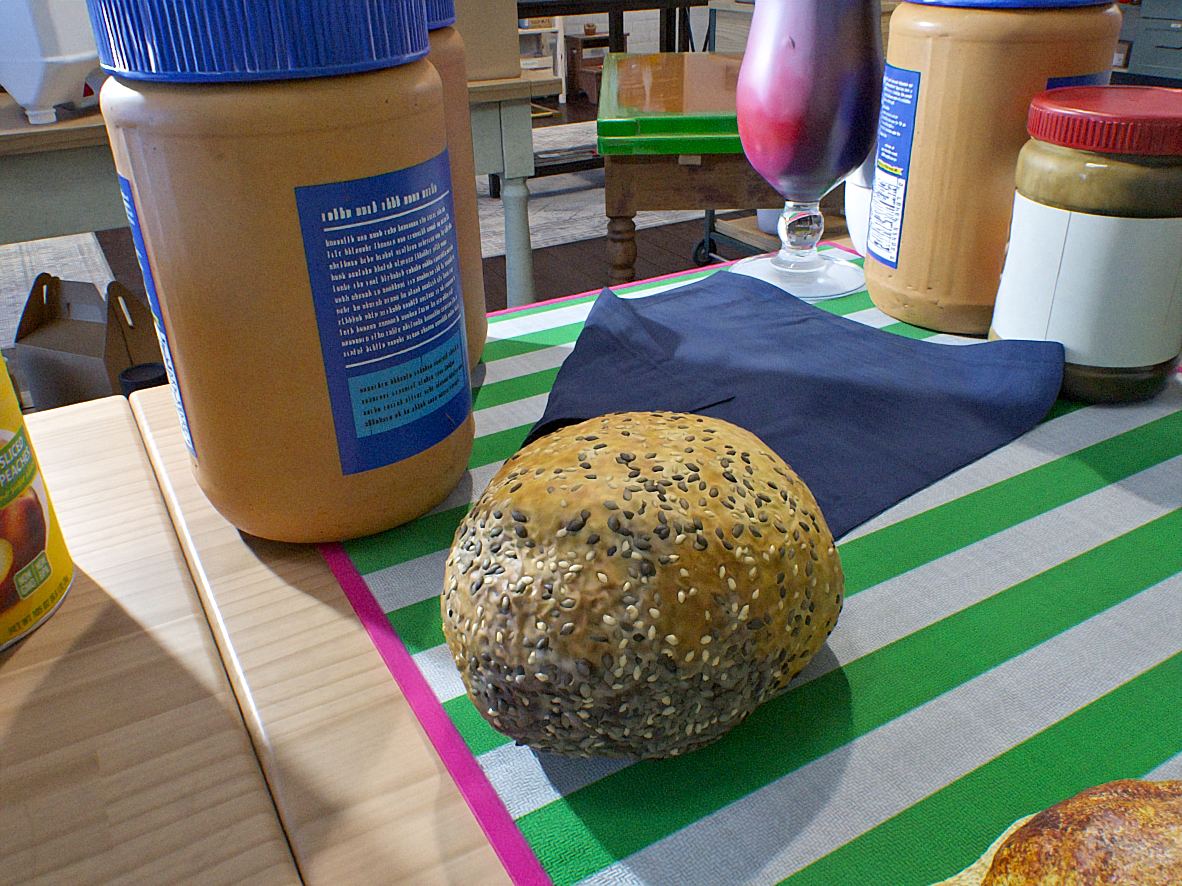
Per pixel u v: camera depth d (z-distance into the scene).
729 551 0.220
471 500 0.343
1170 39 6.238
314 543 0.328
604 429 0.249
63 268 3.520
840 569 0.249
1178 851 0.173
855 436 0.378
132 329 1.832
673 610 0.211
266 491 0.304
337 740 0.249
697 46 7.180
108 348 1.788
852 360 0.441
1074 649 0.269
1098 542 0.314
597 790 0.228
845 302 0.511
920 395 0.408
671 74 2.255
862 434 0.379
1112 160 0.358
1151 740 0.239
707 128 1.791
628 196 1.890
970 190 0.431
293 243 0.268
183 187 0.261
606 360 0.436
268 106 0.252
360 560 0.312
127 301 1.820
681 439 0.246
